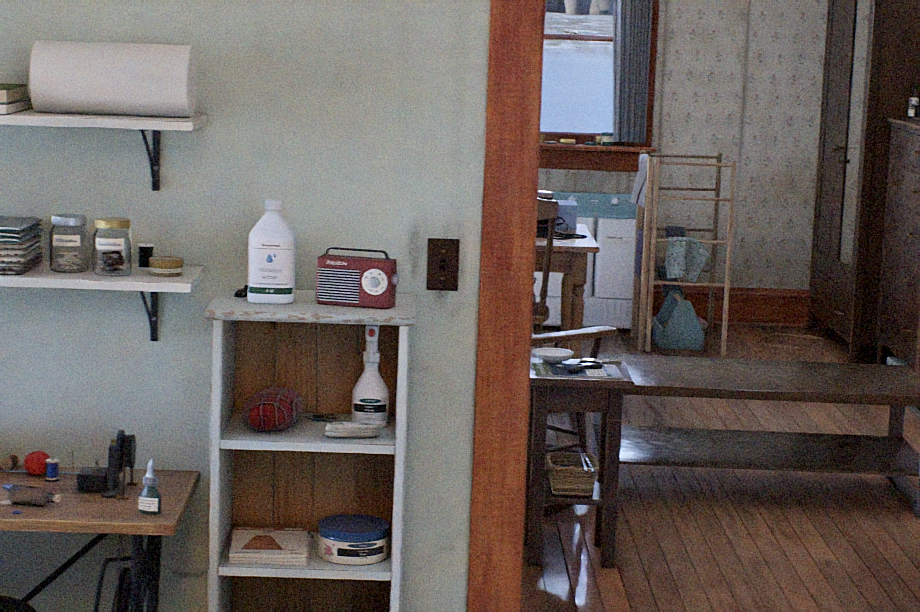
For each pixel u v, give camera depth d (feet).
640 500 23.321
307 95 13.759
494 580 14.278
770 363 24.486
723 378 23.410
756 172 35.777
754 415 28.324
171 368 14.058
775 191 35.838
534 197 13.832
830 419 28.234
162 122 12.927
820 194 35.075
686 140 35.663
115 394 14.082
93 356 14.035
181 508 13.023
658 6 35.201
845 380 23.565
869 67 31.403
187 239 13.910
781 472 24.959
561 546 21.404
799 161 35.756
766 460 23.281
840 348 34.047
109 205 13.863
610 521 20.439
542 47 13.729
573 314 27.599
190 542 14.267
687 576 20.335
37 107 13.158
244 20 13.669
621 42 35.184
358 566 13.287
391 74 13.744
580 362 20.741
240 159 13.825
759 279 36.096
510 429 14.099
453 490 14.234
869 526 22.539
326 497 14.041
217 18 13.664
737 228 35.937
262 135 13.800
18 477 13.663
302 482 14.021
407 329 12.925
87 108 13.156
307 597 14.159
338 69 13.733
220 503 13.189
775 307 36.120
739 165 35.751
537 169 13.866
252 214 13.889
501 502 14.185
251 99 13.758
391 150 13.830
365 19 13.680
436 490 14.232
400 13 13.677
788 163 35.759
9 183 13.827
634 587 19.891
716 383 23.091
